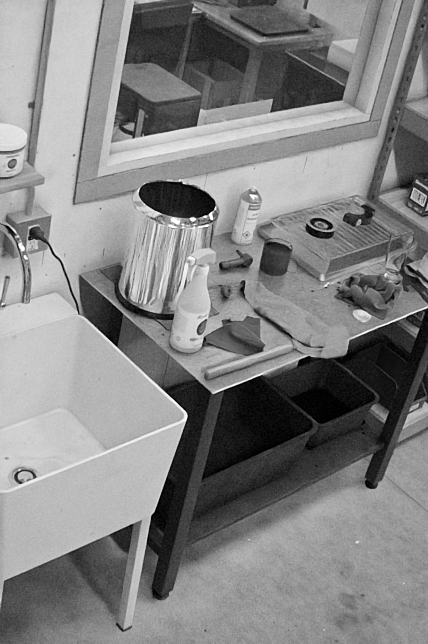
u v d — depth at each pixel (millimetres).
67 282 2800
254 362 2791
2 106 2499
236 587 3343
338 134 3426
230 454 3518
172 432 2618
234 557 3449
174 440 2648
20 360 2847
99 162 2804
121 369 2809
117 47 2619
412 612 3377
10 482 2772
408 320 3823
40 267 2888
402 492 3853
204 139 3076
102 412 2918
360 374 4110
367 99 3443
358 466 3929
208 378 2701
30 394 2938
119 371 2818
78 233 2912
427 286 3277
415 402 4010
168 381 3580
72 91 2616
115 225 2992
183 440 3532
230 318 2950
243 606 3283
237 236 3270
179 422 2617
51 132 2647
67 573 3262
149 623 3161
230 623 3217
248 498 3369
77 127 2694
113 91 2700
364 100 3454
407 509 3782
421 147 3813
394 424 3659
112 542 3405
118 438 2887
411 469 3968
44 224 2732
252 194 3199
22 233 2698
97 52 2586
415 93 3599
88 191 2837
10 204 2690
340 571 3477
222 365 2726
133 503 2709
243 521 3592
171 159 2985
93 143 2751
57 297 2950
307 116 3357
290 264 3243
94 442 2961
